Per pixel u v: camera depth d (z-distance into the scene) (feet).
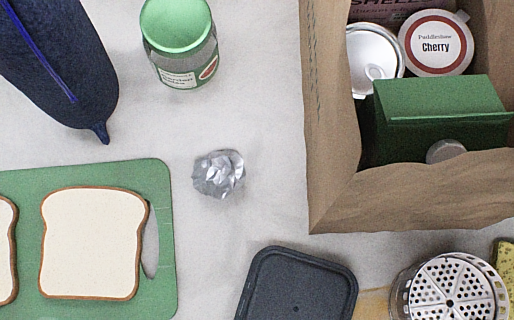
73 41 1.838
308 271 2.290
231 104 2.546
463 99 1.825
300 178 2.492
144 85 2.556
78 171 2.453
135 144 2.510
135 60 2.576
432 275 2.179
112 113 2.532
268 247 2.332
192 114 2.536
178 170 2.492
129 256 2.351
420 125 1.761
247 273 2.420
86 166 2.457
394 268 2.431
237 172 2.360
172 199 2.470
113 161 2.495
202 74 2.398
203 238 2.443
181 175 2.488
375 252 2.441
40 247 2.395
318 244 2.444
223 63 2.578
